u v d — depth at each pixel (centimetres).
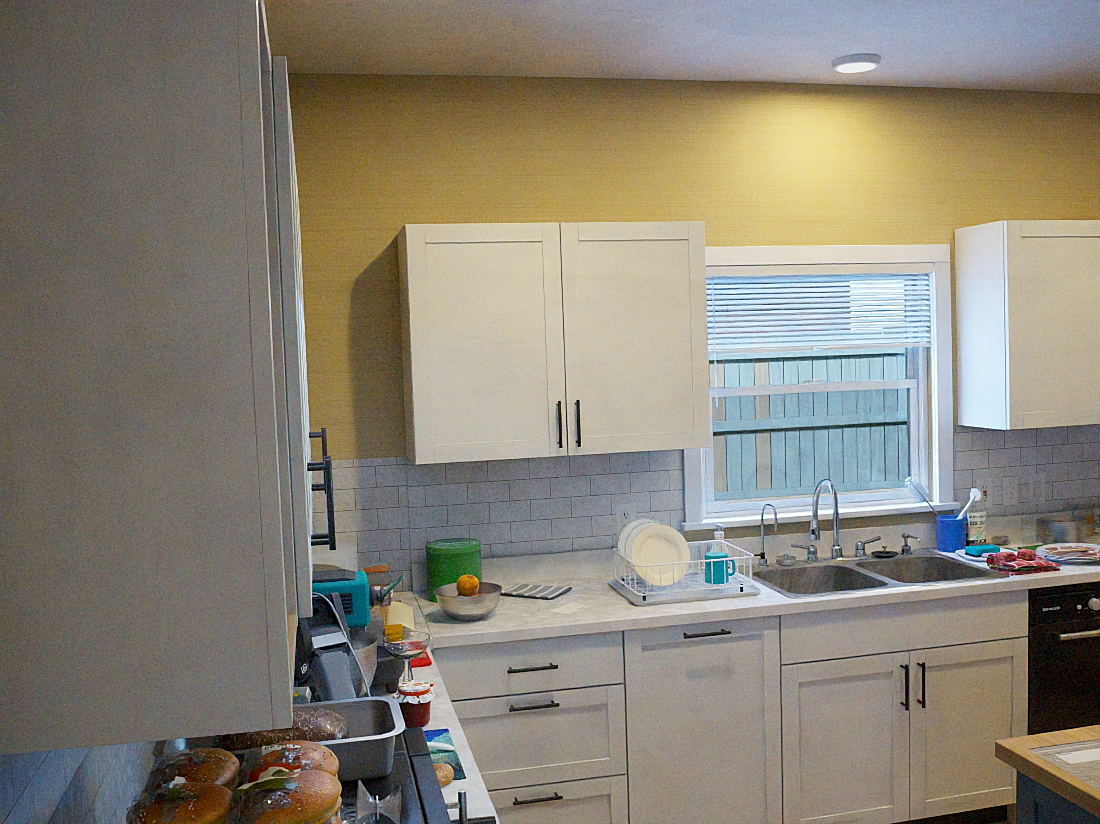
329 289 371.4
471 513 385.8
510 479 388.2
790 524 413.4
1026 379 396.3
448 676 324.1
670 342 365.2
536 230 352.5
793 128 405.6
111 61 98.8
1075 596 371.3
